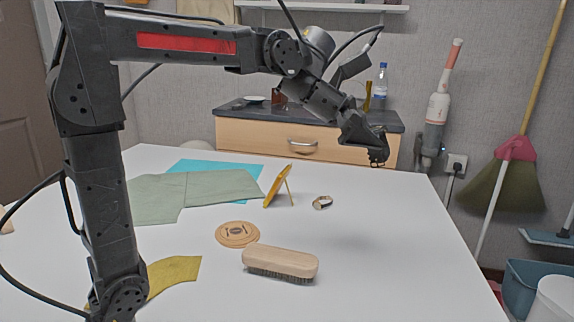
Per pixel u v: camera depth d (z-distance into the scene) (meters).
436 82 1.422
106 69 0.308
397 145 1.223
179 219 0.781
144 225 0.746
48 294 0.541
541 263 1.554
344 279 0.609
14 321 0.488
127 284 0.410
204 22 1.413
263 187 0.972
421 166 1.510
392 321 0.522
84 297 0.538
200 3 1.388
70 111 0.301
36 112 1.217
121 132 1.684
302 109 1.395
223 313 0.521
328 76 1.505
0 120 1.094
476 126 1.454
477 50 1.348
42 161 1.263
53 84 0.296
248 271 0.618
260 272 0.610
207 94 1.657
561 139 1.403
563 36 1.272
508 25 1.295
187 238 0.709
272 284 0.588
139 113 1.775
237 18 1.412
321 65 0.505
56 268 0.600
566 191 1.475
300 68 0.477
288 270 0.579
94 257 0.377
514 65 1.340
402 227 0.795
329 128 1.252
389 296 0.574
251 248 0.617
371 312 0.537
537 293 0.997
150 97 1.727
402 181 1.067
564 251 1.575
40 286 0.556
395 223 0.811
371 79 1.472
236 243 0.686
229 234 0.716
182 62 0.374
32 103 1.197
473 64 1.369
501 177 1.372
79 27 0.286
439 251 0.708
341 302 0.555
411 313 0.539
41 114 1.237
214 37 0.388
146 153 1.201
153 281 0.576
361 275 0.622
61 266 0.606
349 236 0.747
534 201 1.443
